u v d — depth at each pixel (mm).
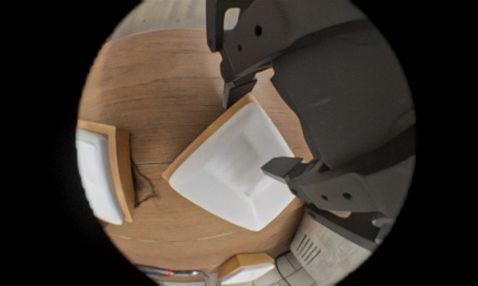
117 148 51
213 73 96
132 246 85
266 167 88
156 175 94
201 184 76
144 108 79
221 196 86
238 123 68
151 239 99
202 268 150
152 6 436
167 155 95
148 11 444
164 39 70
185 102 93
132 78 68
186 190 63
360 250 64
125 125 74
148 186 92
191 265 137
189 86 91
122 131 59
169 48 75
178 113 92
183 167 59
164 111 87
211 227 132
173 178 58
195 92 94
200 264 144
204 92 97
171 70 81
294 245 206
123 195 53
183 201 110
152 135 87
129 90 69
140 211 90
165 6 500
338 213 121
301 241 186
